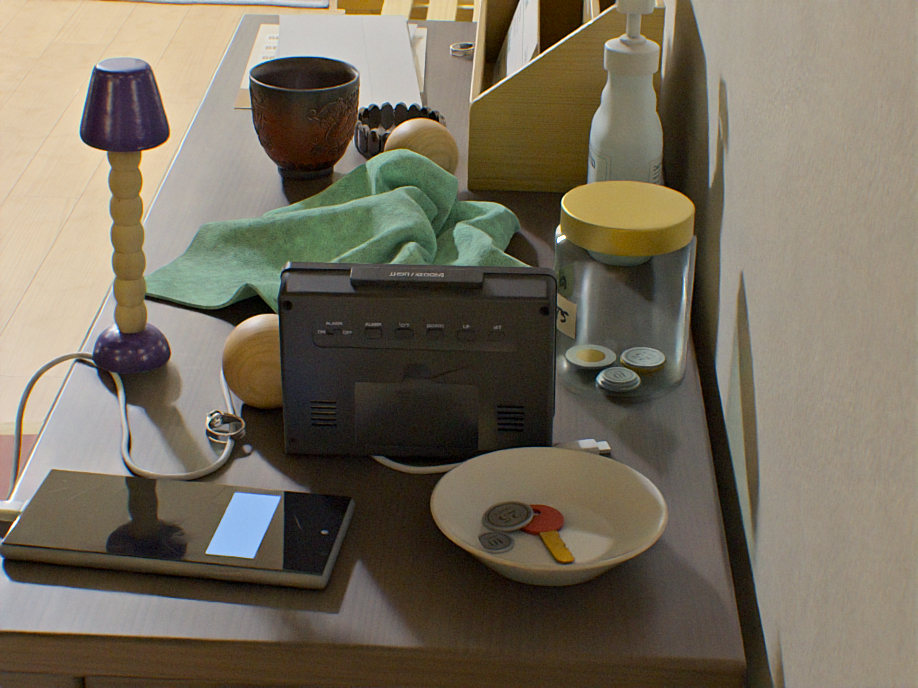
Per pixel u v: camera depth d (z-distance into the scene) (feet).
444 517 2.910
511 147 4.269
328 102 4.216
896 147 1.999
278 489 3.114
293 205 4.125
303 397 3.148
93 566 2.886
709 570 2.926
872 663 2.026
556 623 2.790
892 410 1.970
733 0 3.563
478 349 3.093
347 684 2.750
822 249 2.447
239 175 4.363
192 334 3.620
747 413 3.137
